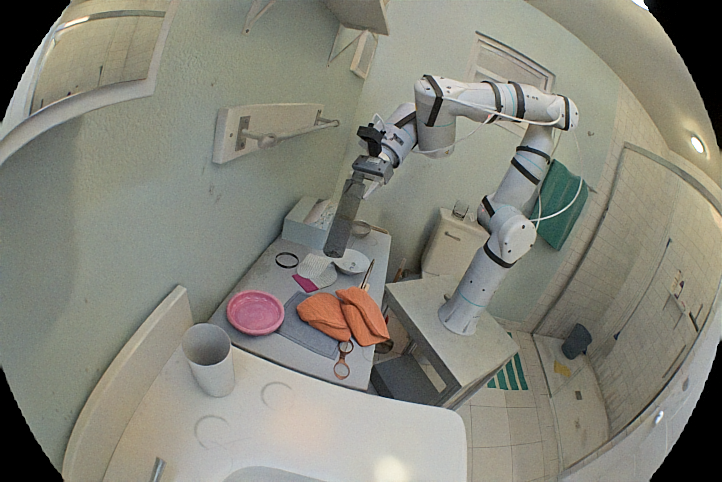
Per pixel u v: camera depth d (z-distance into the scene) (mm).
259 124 442
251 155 503
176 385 292
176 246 346
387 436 329
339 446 300
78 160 118
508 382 1462
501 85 492
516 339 1884
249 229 621
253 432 282
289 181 800
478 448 1014
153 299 306
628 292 1449
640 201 1180
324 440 304
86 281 162
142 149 213
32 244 70
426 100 511
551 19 805
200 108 288
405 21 1115
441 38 1133
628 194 1210
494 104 499
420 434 338
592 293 1685
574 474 433
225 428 270
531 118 518
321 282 694
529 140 608
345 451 294
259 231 691
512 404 1299
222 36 243
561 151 1279
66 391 92
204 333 314
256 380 359
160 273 316
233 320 478
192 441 228
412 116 629
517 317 1929
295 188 885
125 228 223
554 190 1339
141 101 176
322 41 571
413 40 1174
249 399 326
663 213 1002
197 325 301
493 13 946
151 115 203
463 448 317
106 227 188
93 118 118
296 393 362
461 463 290
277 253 753
